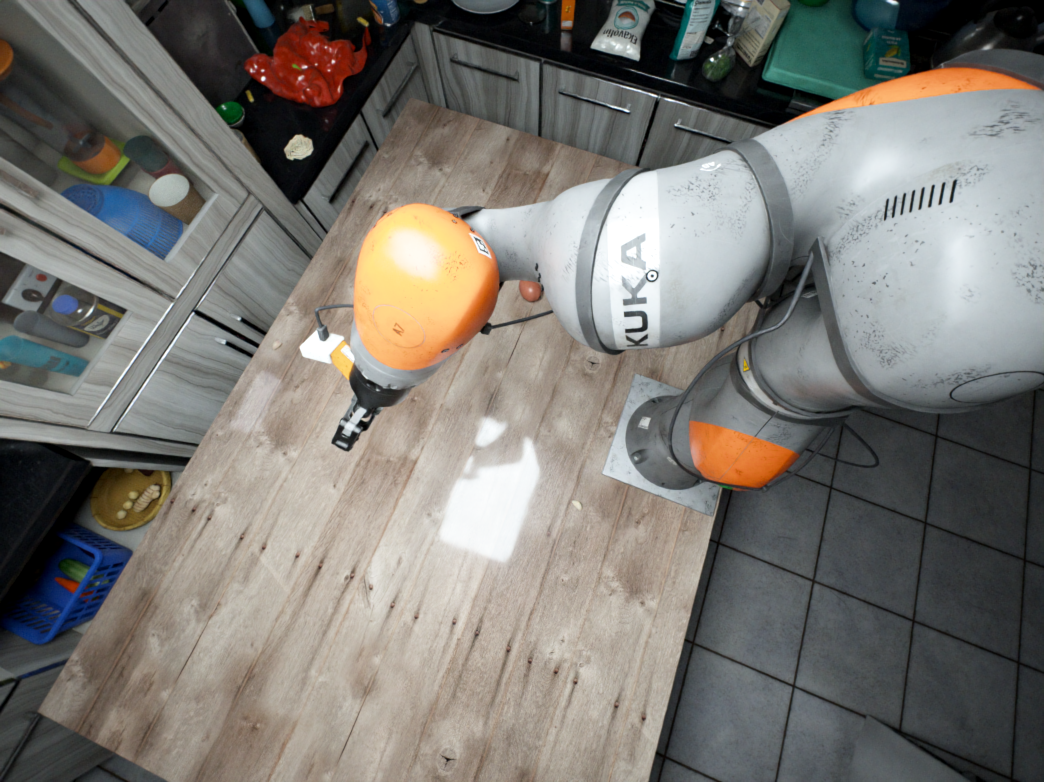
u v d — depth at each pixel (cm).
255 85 124.0
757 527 164.5
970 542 162.6
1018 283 19.4
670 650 88.6
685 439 78.3
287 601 91.5
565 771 82.8
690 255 25.1
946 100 22.8
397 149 125.9
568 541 94.8
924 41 123.6
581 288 27.5
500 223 38.8
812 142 25.1
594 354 107.3
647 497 97.4
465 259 30.4
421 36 143.0
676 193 25.4
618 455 98.7
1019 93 21.5
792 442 49.1
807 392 36.9
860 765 137.1
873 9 125.7
